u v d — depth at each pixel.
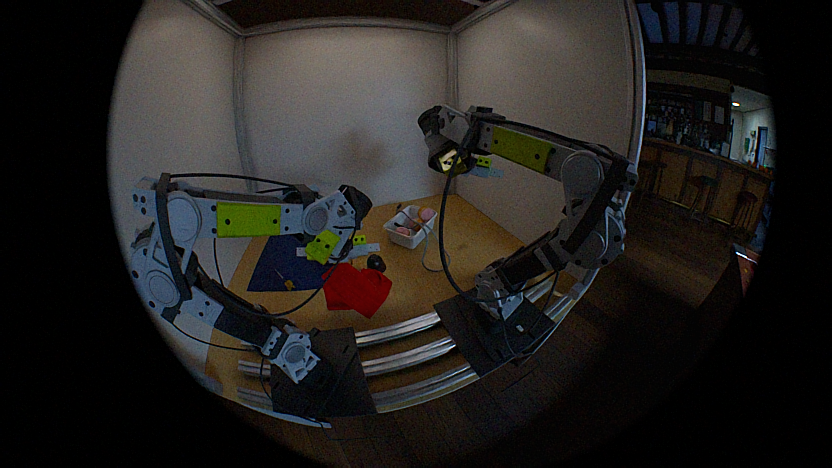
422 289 0.486
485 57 0.765
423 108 0.984
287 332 0.145
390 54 0.846
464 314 0.362
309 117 0.745
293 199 0.225
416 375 0.228
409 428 0.246
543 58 0.514
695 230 0.944
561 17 0.414
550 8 0.436
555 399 0.307
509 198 0.742
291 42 0.620
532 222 0.635
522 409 0.310
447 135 0.327
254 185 0.651
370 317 0.370
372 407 0.124
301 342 0.155
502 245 0.675
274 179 0.711
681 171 1.443
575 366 0.468
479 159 0.438
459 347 0.280
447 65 0.988
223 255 0.328
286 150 0.720
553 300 0.395
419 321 0.357
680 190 1.450
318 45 0.685
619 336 0.514
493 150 0.259
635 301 0.701
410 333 0.332
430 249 0.670
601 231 0.150
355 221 0.305
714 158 0.848
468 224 0.830
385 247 0.670
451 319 0.356
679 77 1.920
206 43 0.262
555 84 0.496
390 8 1.074
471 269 0.565
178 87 0.177
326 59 0.720
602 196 0.148
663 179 1.757
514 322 0.320
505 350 0.254
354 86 0.809
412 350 0.275
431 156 0.352
